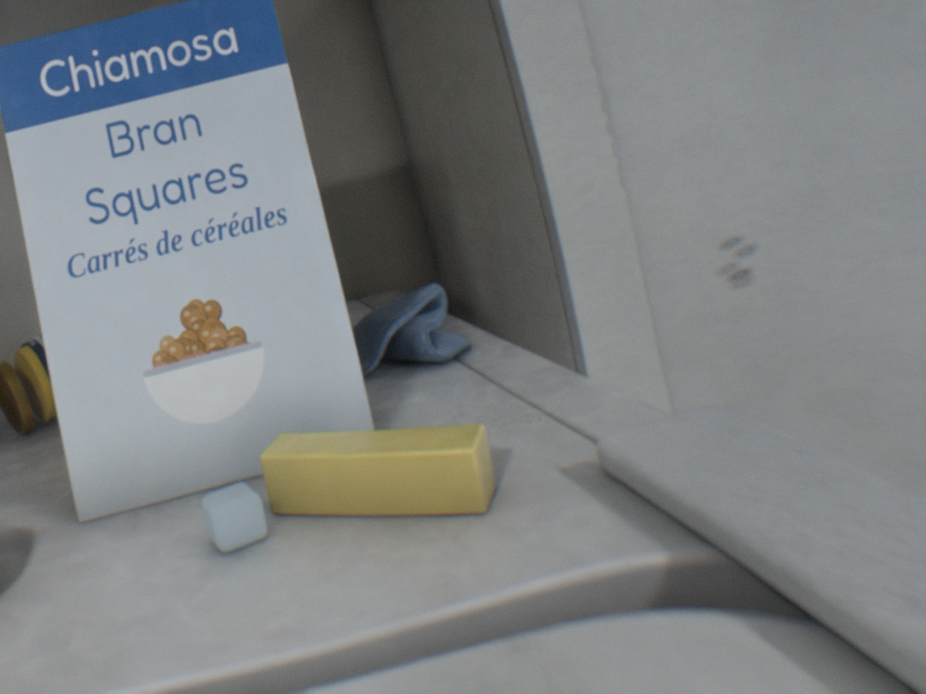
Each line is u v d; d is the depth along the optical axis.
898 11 0.633
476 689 0.245
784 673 0.246
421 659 0.268
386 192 0.951
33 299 0.955
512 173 0.679
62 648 0.331
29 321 0.952
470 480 0.354
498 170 0.707
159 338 0.481
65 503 0.505
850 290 0.611
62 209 0.490
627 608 0.284
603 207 0.619
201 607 0.340
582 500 0.335
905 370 0.605
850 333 0.608
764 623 0.260
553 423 0.426
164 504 0.466
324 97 0.966
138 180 0.492
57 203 0.490
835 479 0.293
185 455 0.473
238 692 0.287
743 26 0.637
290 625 0.308
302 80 0.970
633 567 0.286
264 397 0.478
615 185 0.620
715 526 0.278
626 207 0.618
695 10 0.640
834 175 0.621
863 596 0.246
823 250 0.615
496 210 0.728
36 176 0.492
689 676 0.242
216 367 0.479
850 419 0.602
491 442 0.428
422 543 0.343
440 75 0.797
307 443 0.418
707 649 0.251
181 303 0.484
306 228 0.490
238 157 0.495
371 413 0.528
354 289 0.940
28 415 0.668
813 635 0.259
